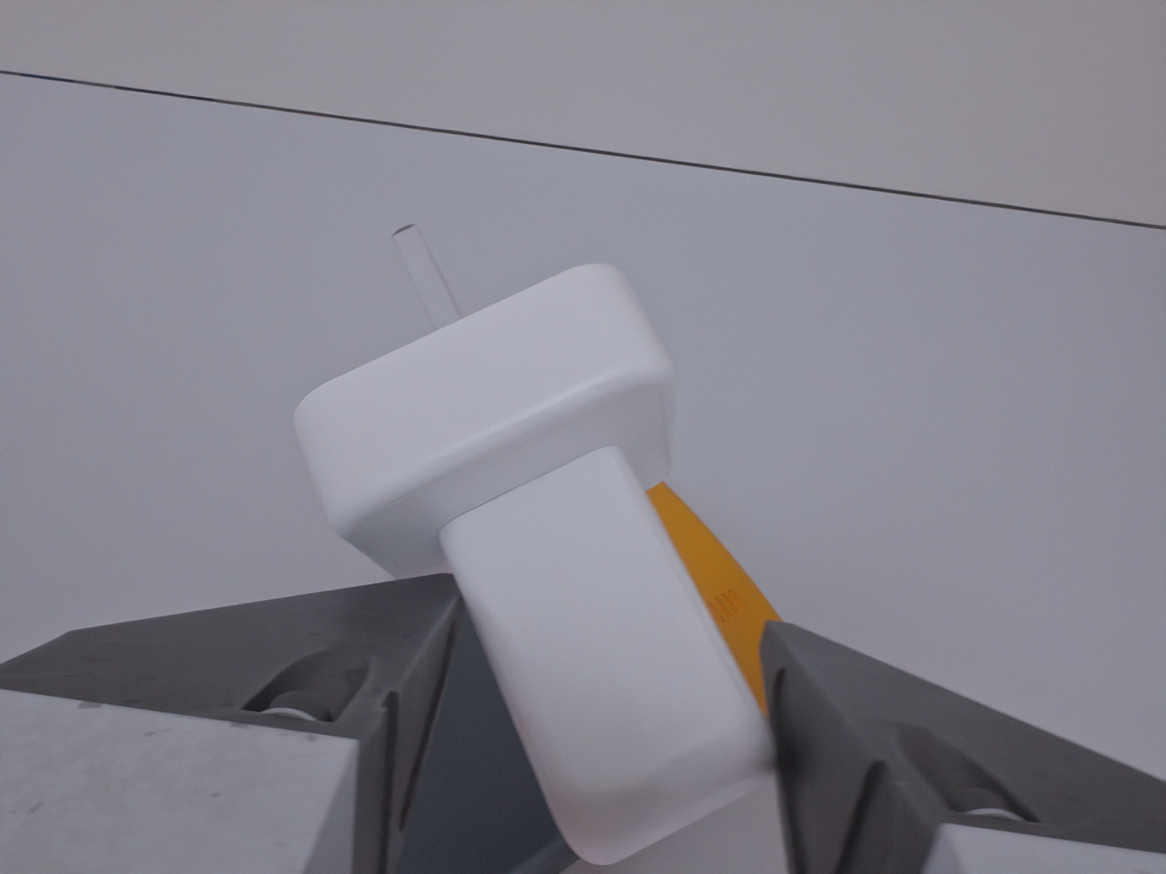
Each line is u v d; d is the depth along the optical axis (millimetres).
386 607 108
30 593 266
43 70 414
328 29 366
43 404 306
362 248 351
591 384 111
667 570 117
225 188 372
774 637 126
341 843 66
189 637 87
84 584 267
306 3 358
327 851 61
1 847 54
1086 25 305
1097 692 250
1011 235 357
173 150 386
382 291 338
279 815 59
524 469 119
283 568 271
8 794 57
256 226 358
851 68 334
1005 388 312
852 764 88
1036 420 304
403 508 113
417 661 90
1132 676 252
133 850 55
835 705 96
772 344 323
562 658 113
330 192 371
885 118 347
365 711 75
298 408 116
